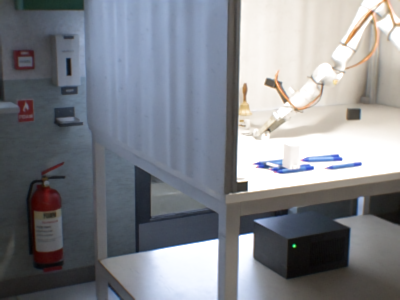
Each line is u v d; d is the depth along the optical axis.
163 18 2.159
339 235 3.005
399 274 2.982
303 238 2.913
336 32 3.572
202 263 3.093
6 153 3.123
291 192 2.005
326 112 3.400
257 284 2.864
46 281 3.333
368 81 3.717
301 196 2.039
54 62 3.087
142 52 2.357
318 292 2.788
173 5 2.080
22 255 3.260
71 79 3.094
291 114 2.632
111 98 2.687
